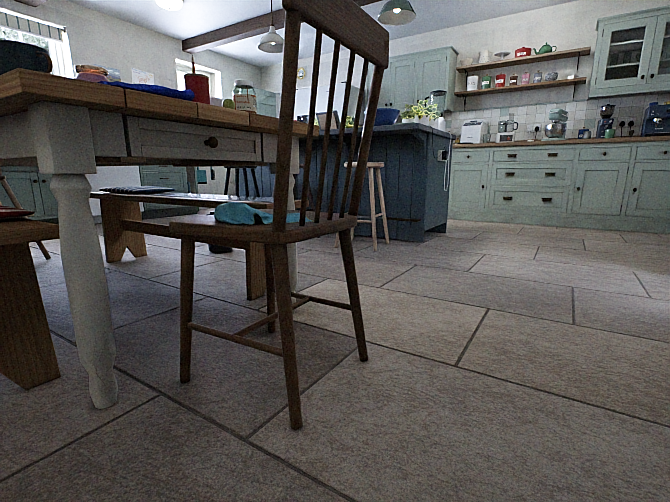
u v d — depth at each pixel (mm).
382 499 637
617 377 1020
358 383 988
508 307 1552
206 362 1096
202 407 886
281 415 857
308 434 795
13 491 651
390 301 1621
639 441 776
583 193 3752
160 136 934
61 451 744
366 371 1048
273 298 1256
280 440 777
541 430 808
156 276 2010
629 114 3868
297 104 5224
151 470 697
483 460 724
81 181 771
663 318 1438
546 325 1369
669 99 3679
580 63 4018
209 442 770
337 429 810
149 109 808
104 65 4352
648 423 832
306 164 755
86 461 719
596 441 776
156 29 4747
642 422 835
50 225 844
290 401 798
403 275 2035
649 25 3430
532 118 4353
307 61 5906
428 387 970
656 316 1458
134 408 886
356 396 930
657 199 3446
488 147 4151
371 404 898
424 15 4310
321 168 811
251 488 658
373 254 2560
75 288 795
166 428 812
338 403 902
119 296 1679
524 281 1927
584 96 4053
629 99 3845
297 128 1247
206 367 1068
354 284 1044
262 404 898
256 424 826
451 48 4428
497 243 2972
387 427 817
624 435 793
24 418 844
